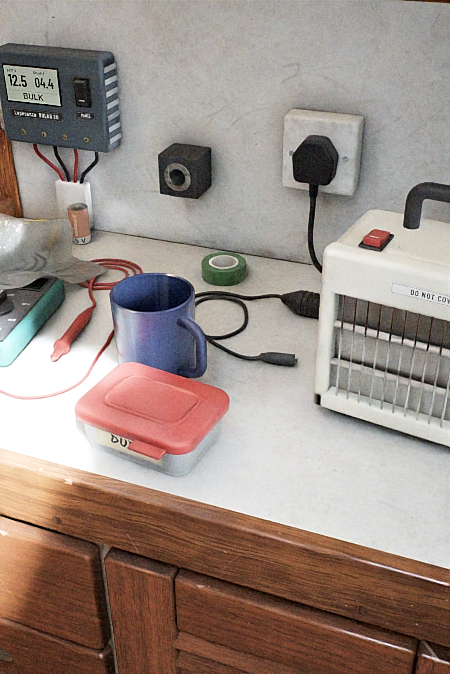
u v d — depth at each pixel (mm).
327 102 871
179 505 577
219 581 616
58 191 1043
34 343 829
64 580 671
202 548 584
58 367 791
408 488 641
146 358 734
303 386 761
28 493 626
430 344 635
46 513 631
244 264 940
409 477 652
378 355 667
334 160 846
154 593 635
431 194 637
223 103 915
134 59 927
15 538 667
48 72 934
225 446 687
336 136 855
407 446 685
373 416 687
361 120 852
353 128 844
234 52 880
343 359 687
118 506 594
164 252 1011
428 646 565
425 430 666
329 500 630
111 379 695
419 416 669
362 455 676
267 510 621
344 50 836
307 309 859
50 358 805
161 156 926
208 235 1012
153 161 987
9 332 789
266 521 563
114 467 664
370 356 672
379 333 649
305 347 820
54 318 873
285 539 551
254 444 689
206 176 951
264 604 597
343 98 862
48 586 685
